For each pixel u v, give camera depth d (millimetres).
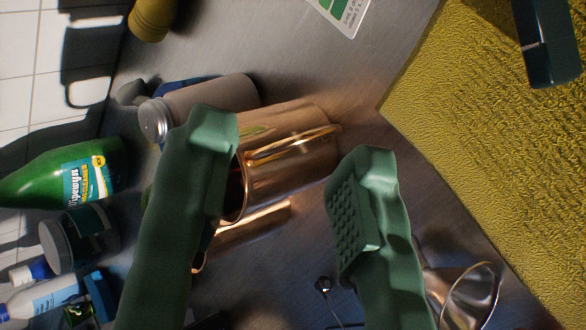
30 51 632
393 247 175
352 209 181
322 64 435
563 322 331
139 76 694
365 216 176
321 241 497
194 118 168
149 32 572
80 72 712
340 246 187
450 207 376
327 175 453
